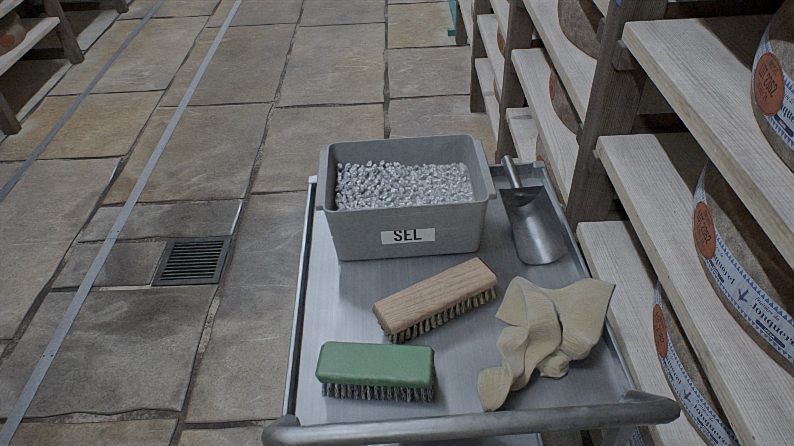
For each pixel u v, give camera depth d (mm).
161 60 3459
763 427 582
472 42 2630
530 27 1698
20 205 2431
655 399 645
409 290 848
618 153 953
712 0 903
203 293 1999
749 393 611
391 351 758
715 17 850
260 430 1597
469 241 947
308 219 1023
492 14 2480
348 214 885
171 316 1926
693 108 664
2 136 2869
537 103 1491
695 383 765
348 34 3624
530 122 1807
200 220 2300
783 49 573
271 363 1764
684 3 904
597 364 794
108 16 4053
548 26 1354
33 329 1911
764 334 630
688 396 780
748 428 583
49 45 3710
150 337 1862
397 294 843
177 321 1908
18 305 1996
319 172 960
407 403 762
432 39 3508
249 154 2644
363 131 2749
